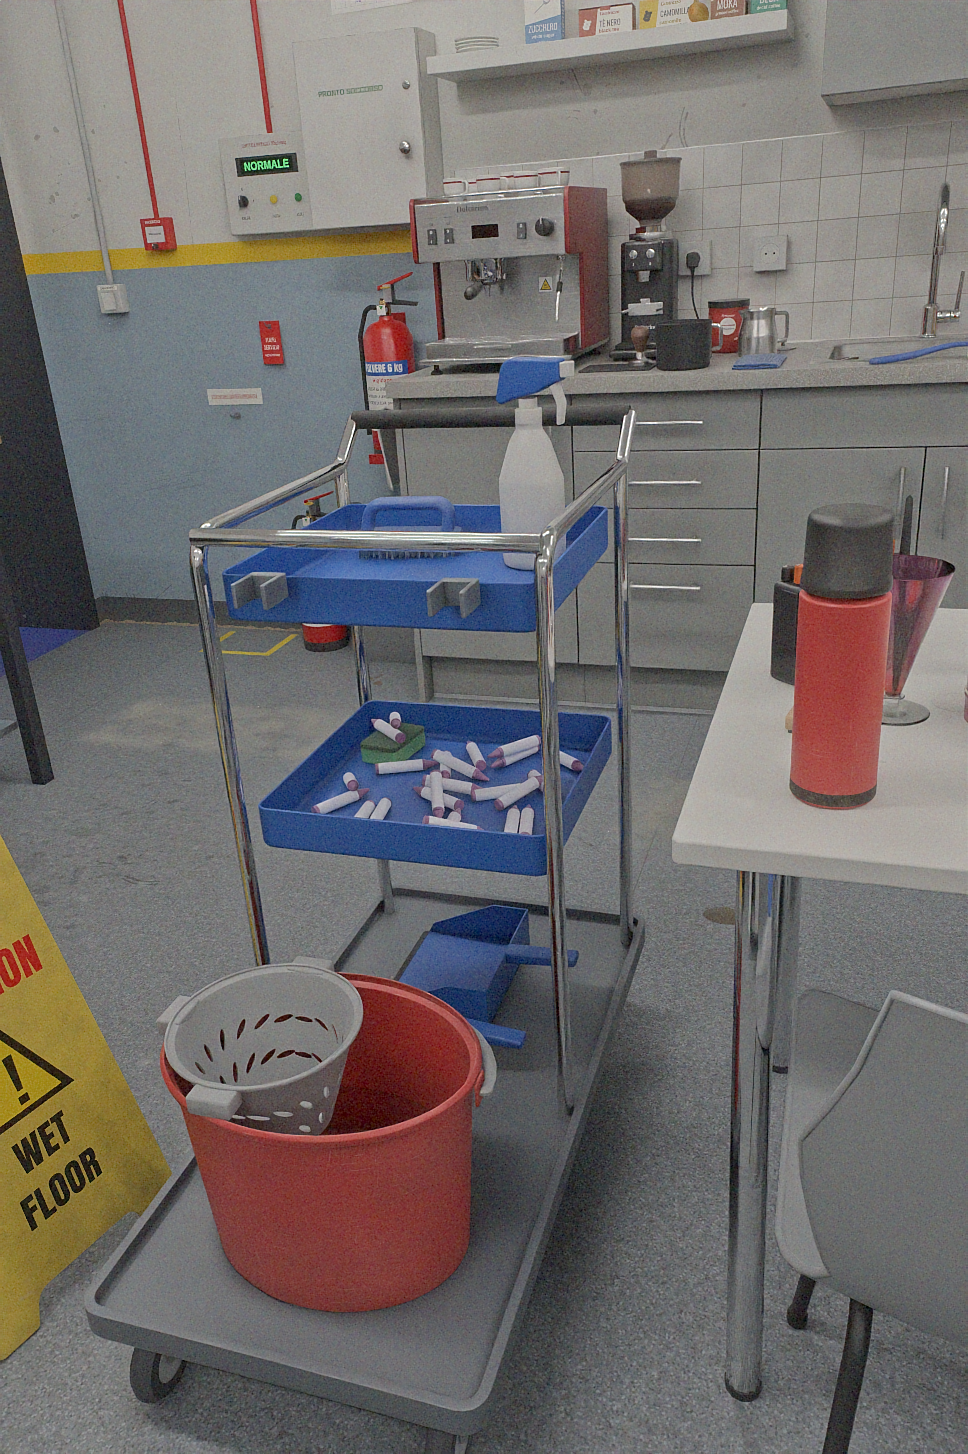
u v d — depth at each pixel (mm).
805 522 2779
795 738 1037
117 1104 1567
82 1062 1531
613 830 2549
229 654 3848
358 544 1285
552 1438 1284
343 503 1735
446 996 1707
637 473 2860
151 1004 2066
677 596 2952
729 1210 1223
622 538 1620
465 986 1802
